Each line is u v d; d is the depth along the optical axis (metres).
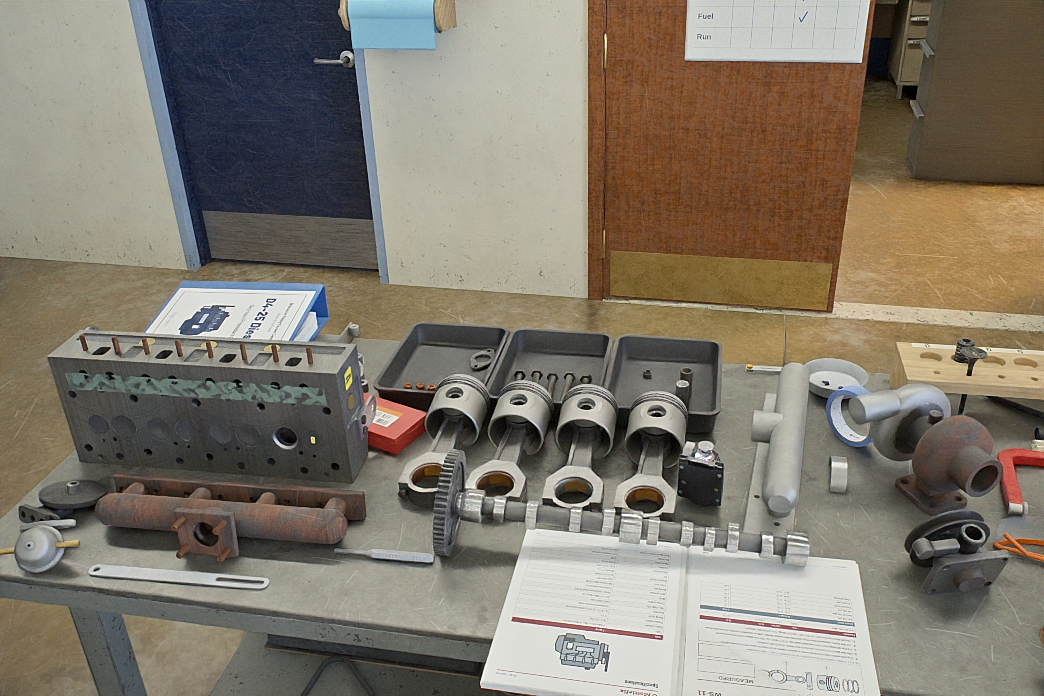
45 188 4.351
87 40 3.941
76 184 4.299
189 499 1.340
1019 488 1.343
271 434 1.428
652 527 1.241
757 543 1.228
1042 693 1.054
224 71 3.965
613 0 3.370
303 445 1.428
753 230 3.647
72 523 1.329
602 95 3.523
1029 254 4.194
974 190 4.951
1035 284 3.920
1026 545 1.270
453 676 1.874
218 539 1.295
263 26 3.830
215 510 1.311
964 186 5.011
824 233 3.586
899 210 4.731
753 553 1.263
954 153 5.033
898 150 5.609
